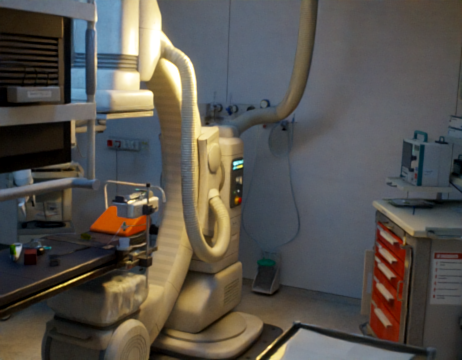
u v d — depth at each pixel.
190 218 3.600
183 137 3.559
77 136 6.019
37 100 2.274
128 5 3.137
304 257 5.210
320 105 4.988
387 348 1.977
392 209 3.755
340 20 4.836
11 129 2.240
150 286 3.849
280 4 5.018
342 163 4.974
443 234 3.274
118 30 3.109
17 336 4.257
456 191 4.643
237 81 5.257
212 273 4.237
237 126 4.480
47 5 2.297
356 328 4.602
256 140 5.254
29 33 2.270
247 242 5.410
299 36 4.169
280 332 4.466
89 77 2.600
